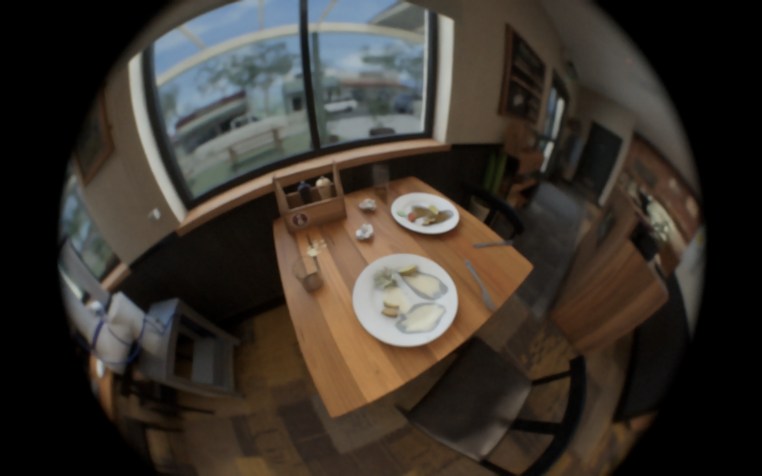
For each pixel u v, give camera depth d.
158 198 0.376
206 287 0.775
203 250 0.662
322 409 0.740
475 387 0.490
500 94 0.959
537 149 1.474
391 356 0.379
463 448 0.322
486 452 0.285
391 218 0.739
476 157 1.318
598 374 0.516
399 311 0.454
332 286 0.518
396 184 0.951
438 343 0.396
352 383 0.332
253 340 1.002
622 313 0.410
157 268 0.493
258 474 0.294
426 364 0.361
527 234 1.761
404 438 0.623
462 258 0.585
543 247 1.607
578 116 2.050
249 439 0.481
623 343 0.543
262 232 0.828
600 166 2.125
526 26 0.448
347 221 0.730
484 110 1.013
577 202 2.554
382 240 0.651
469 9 0.374
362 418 0.717
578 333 0.769
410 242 0.642
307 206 0.639
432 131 1.107
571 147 2.426
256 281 0.982
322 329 0.425
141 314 0.278
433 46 0.649
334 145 0.872
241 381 0.769
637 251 0.320
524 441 0.435
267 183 0.680
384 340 0.384
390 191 0.896
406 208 0.775
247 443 0.453
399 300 0.476
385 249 0.620
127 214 0.258
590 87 1.200
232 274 0.850
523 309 1.137
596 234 0.971
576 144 2.246
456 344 0.389
